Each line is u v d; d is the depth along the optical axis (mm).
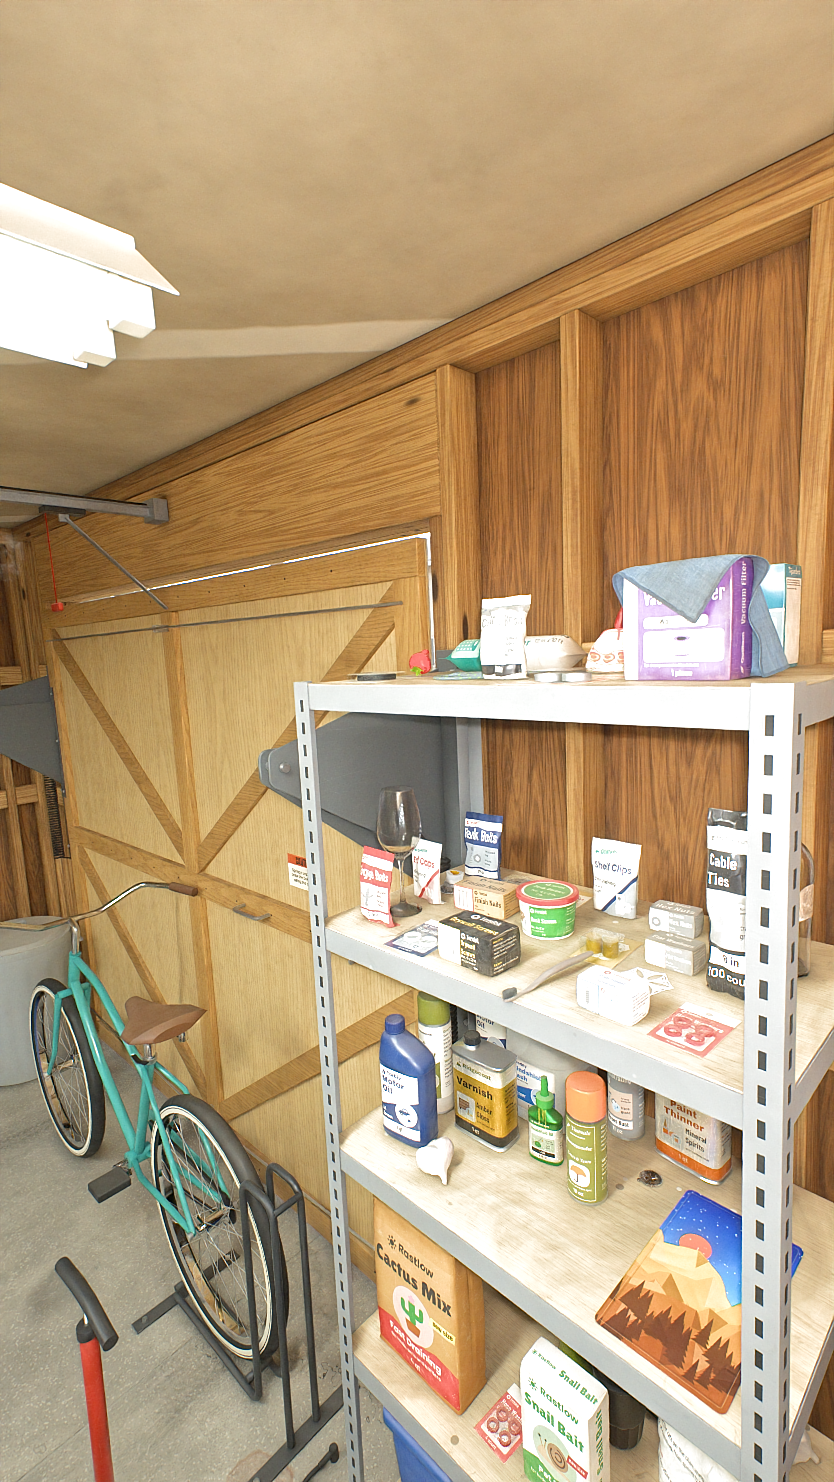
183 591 2279
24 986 3075
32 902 3662
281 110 864
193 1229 1870
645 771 1362
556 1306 965
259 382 1703
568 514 1302
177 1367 1868
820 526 1023
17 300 652
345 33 764
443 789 1614
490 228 1121
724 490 1192
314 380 1705
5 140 898
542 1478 1116
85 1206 2423
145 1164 2603
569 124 909
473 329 1393
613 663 1070
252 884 2282
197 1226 1879
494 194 1039
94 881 3226
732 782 1249
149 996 3005
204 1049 2639
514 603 1009
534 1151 1233
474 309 1385
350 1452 1393
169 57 785
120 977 3211
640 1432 1172
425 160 961
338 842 1929
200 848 2461
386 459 1606
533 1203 1139
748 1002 713
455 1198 1156
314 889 1222
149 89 826
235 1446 1681
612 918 1200
